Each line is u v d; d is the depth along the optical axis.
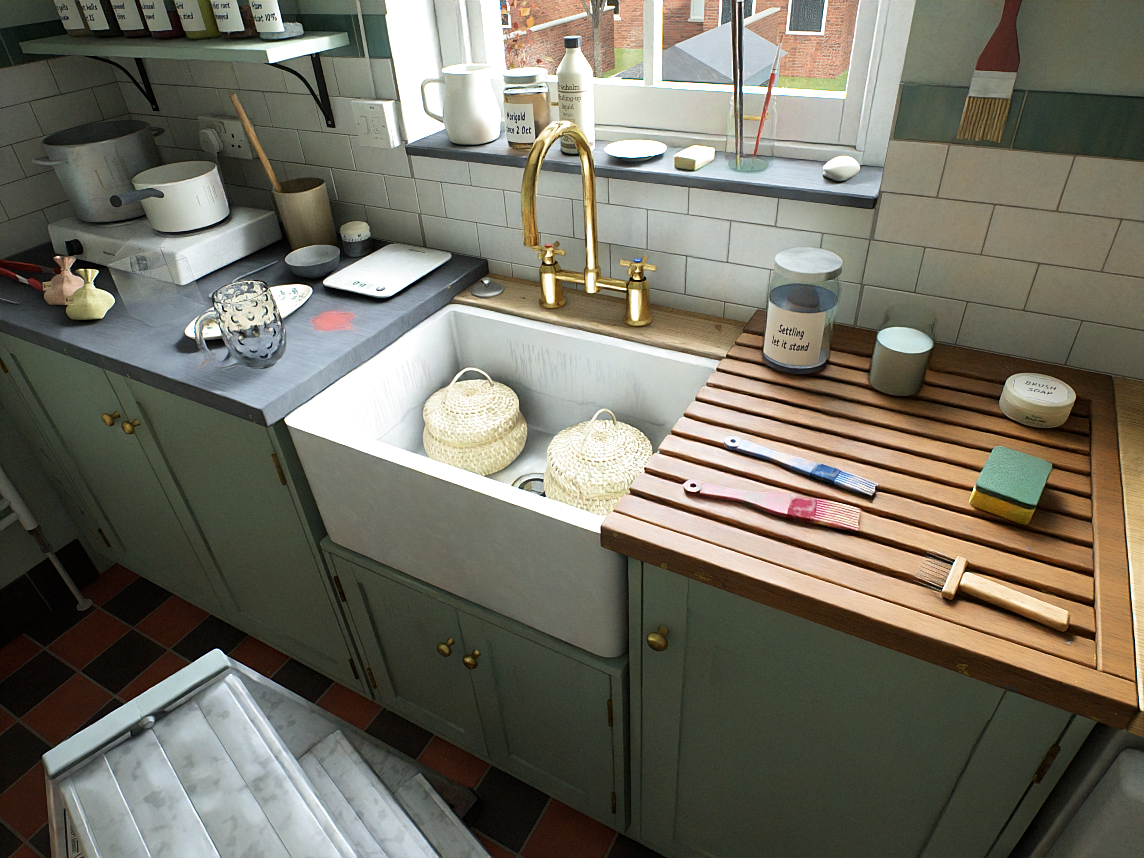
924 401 1.025
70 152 1.475
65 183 1.529
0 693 1.755
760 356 1.146
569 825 1.441
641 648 0.986
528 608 1.072
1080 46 0.876
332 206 1.649
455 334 1.443
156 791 0.761
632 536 0.831
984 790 0.809
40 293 1.484
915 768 0.857
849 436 0.973
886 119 1.142
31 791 1.547
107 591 2.015
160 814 0.740
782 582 0.764
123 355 1.246
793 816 1.037
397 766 1.196
